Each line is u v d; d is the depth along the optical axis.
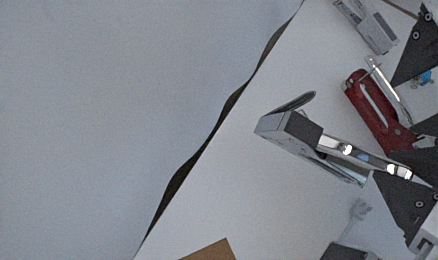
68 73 0.139
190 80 0.277
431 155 0.226
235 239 0.423
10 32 0.097
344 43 0.516
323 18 0.533
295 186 0.444
